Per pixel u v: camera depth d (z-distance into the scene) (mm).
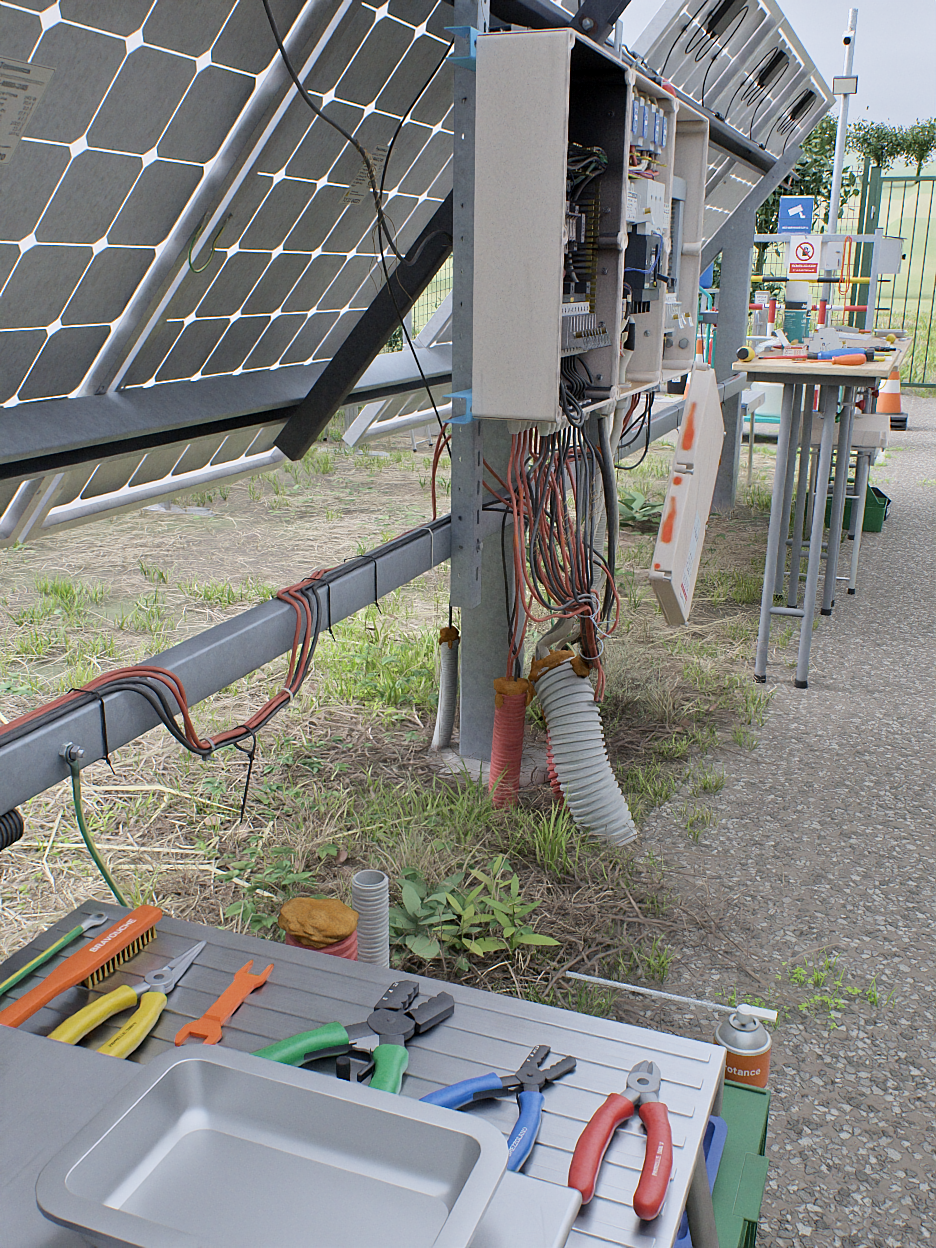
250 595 3908
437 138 2458
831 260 10371
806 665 3167
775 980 1865
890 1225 1388
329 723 2895
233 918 1956
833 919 2043
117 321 2005
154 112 1657
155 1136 514
